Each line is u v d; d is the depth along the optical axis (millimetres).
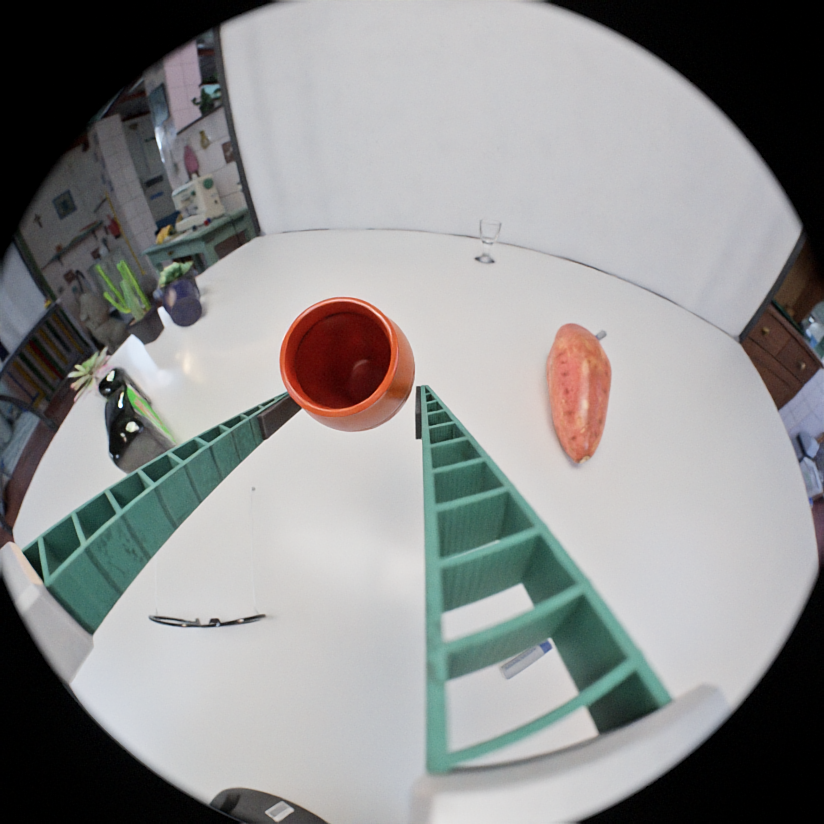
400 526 242
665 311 508
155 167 1577
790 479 200
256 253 691
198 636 163
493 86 307
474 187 561
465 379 347
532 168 462
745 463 245
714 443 274
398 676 162
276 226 794
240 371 367
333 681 157
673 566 189
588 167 398
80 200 878
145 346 443
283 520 243
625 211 443
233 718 117
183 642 155
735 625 114
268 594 200
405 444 293
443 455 57
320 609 196
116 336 1352
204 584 197
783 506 177
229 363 380
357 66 303
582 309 462
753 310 381
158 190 1839
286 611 192
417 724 134
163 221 2185
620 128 275
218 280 596
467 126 419
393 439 297
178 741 77
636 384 345
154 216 2010
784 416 908
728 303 433
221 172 1009
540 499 252
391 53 267
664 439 285
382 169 570
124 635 136
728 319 470
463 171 529
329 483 267
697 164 223
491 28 164
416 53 260
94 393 290
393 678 161
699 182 257
